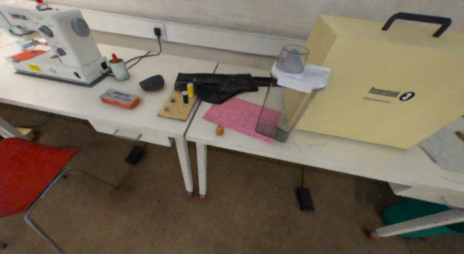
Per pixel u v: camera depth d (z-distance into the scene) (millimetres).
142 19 928
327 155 574
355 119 568
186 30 923
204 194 1110
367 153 593
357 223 1132
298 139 617
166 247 970
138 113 654
